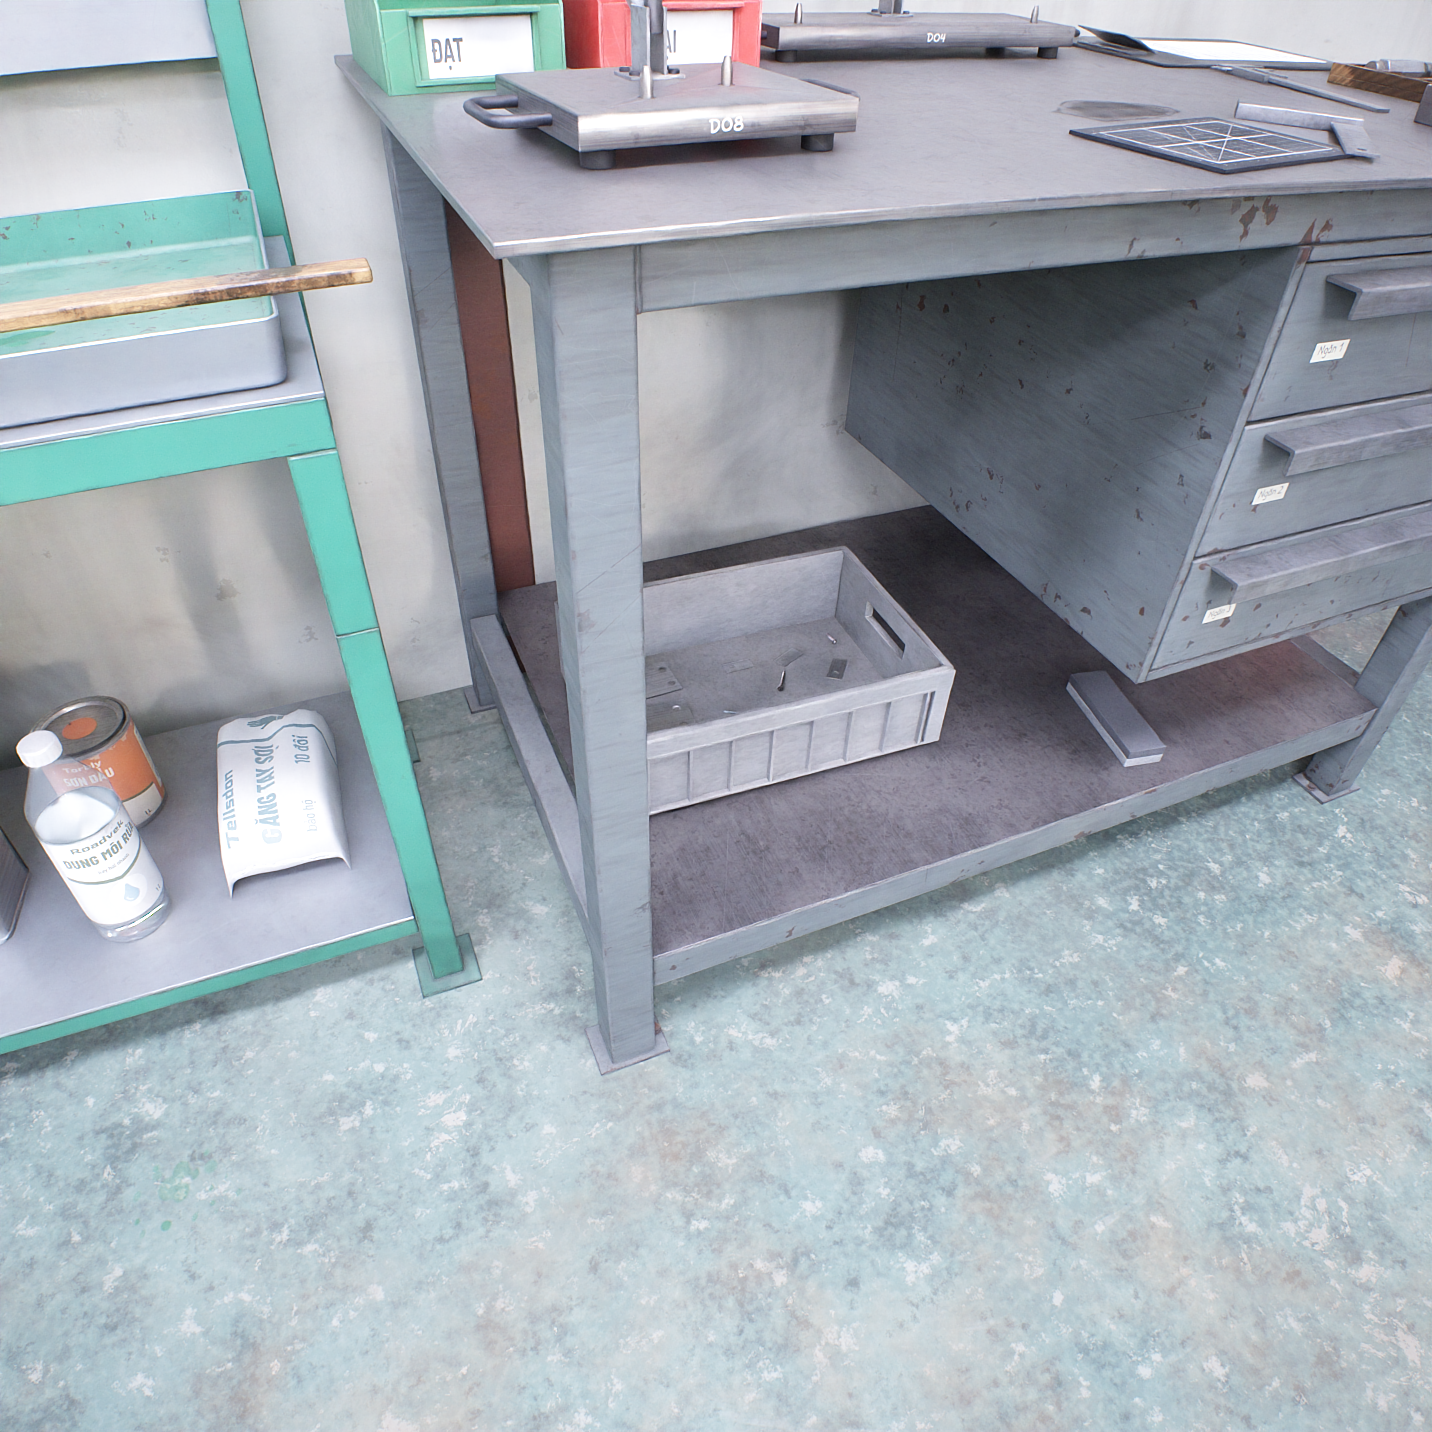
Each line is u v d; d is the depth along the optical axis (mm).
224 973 993
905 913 1215
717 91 612
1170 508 891
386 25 734
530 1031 1082
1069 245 630
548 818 1096
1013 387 1052
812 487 1550
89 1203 922
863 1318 868
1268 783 1400
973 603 1425
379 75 786
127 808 1109
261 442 680
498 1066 1049
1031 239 616
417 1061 1051
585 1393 819
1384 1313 867
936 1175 969
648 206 512
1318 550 940
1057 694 1272
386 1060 1050
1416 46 1457
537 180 552
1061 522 1035
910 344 1211
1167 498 891
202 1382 812
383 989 1117
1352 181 635
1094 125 737
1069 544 1031
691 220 492
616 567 645
